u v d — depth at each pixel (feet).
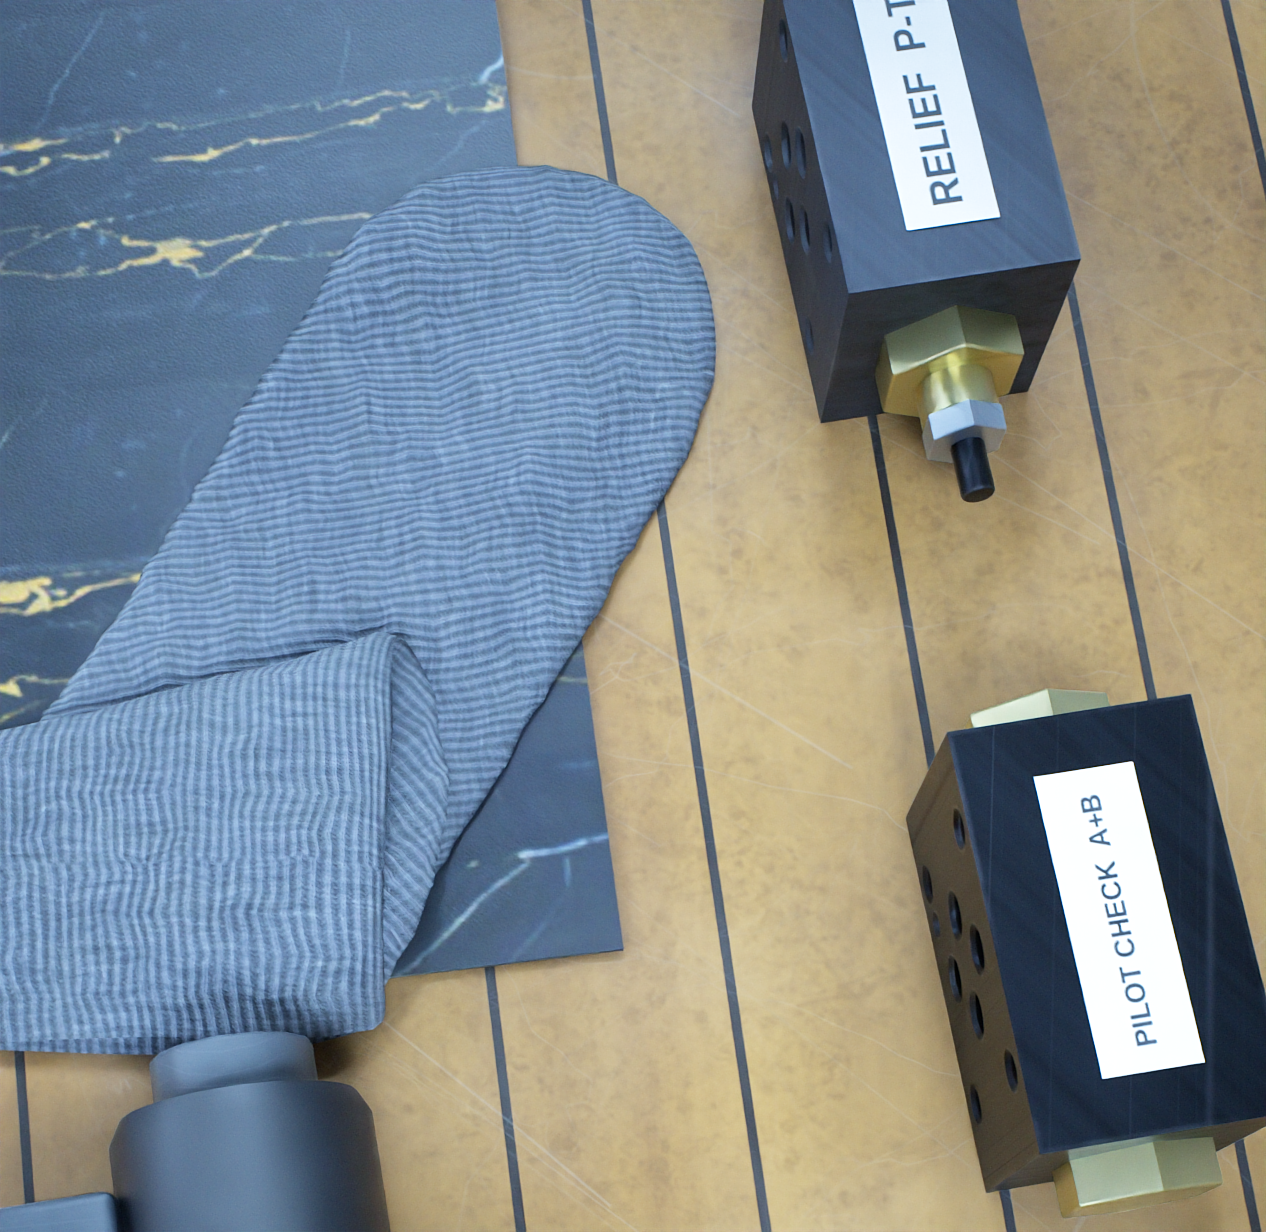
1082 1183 1.099
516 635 1.250
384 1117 1.208
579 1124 1.206
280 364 1.282
